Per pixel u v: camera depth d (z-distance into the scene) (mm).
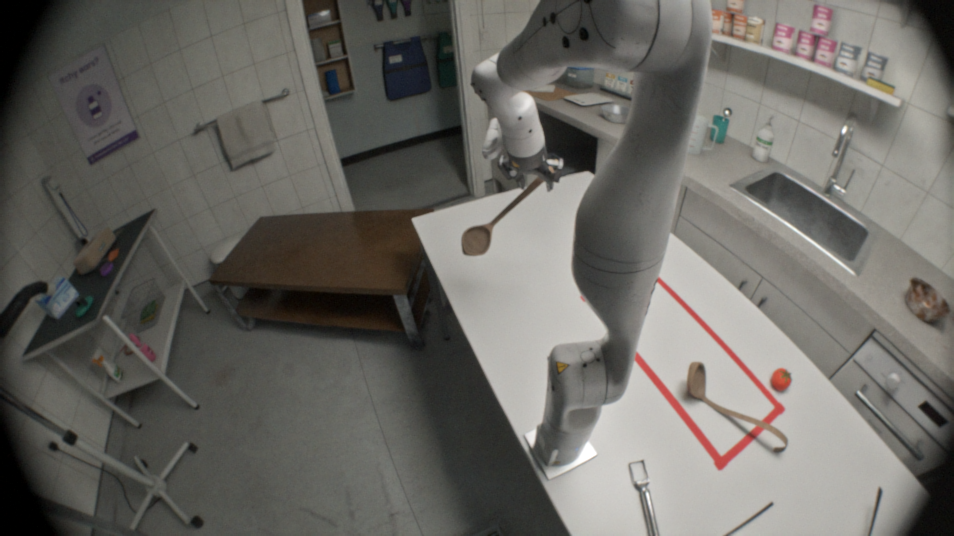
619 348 379
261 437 1346
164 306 1619
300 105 1805
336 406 1489
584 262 313
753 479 505
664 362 765
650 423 655
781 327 888
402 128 3577
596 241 290
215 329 1879
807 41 758
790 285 827
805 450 511
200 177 1713
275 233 1841
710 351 766
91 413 1056
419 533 1055
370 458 1296
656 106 240
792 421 573
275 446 1317
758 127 1199
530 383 768
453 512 1118
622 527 501
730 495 496
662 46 183
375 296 1799
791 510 427
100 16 882
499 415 1429
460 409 1463
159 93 1312
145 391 1483
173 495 1045
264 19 1409
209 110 1536
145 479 927
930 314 445
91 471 890
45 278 983
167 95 1346
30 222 919
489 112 2355
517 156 632
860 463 435
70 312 886
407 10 2749
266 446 1313
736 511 467
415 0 2806
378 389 1558
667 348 794
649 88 245
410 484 1210
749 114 1216
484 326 904
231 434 1342
